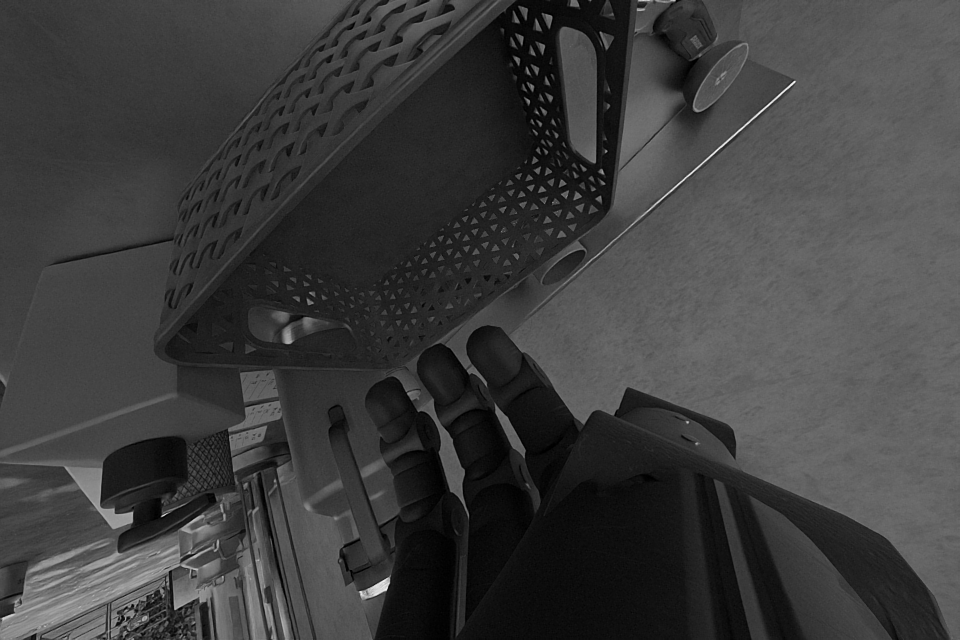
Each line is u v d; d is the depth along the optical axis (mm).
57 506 1916
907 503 238
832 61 274
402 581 60
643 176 386
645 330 397
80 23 102
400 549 69
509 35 174
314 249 249
